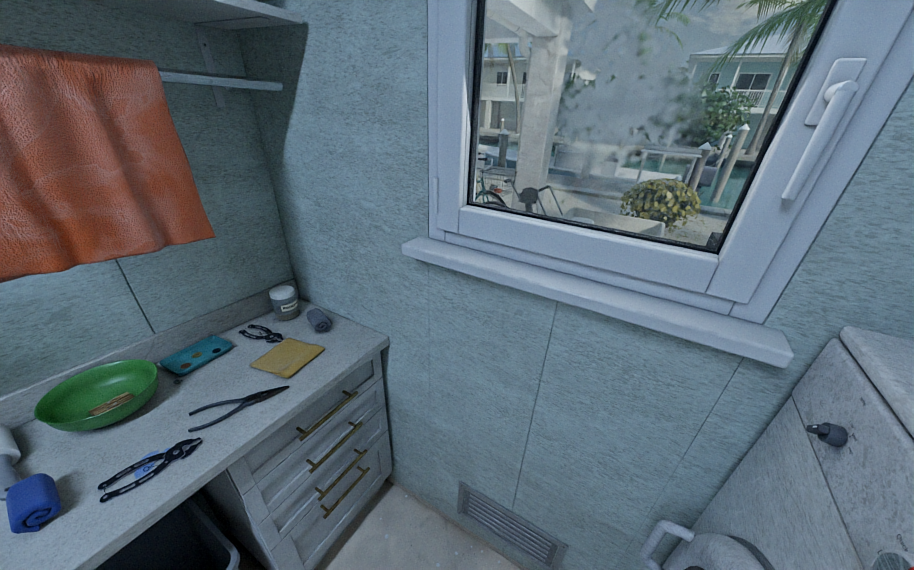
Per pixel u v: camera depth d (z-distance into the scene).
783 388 0.586
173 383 0.872
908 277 0.454
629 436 0.791
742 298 0.541
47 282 0.725
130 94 0.600
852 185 0.445
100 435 0.731
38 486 0.583
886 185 0.430
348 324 1.145
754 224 0.494
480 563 1.313
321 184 0.964
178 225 0.719
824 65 0.400
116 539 0.569
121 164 0.613
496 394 0.961
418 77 0.684
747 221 0.497
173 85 0.809
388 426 1.364
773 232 0.487
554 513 1.055
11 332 0.702
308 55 0.799
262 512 0.877
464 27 0.581
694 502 0.776
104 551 0.558
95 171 0.600
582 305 0.629
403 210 0.851
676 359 0.659
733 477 0.627
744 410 0.634
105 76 0.571
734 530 0.565
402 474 1.483
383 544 1.352
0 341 0.692
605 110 0.558
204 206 0.938
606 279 0.661
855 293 0.487
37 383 0.747
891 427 0.338
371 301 1.075
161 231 0.704
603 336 0.717
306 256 1.154
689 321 0.560
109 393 0.820
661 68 0.501
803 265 0.503
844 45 0.387
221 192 0.964
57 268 0.581
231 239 1.025
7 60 0.485
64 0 0.640
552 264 0.706
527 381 0.880
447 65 0.622
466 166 0.716
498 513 1.207
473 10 0.585
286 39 0.812
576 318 0.732
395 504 1.490
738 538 0.549
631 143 0.559
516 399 0.929
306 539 1.087
